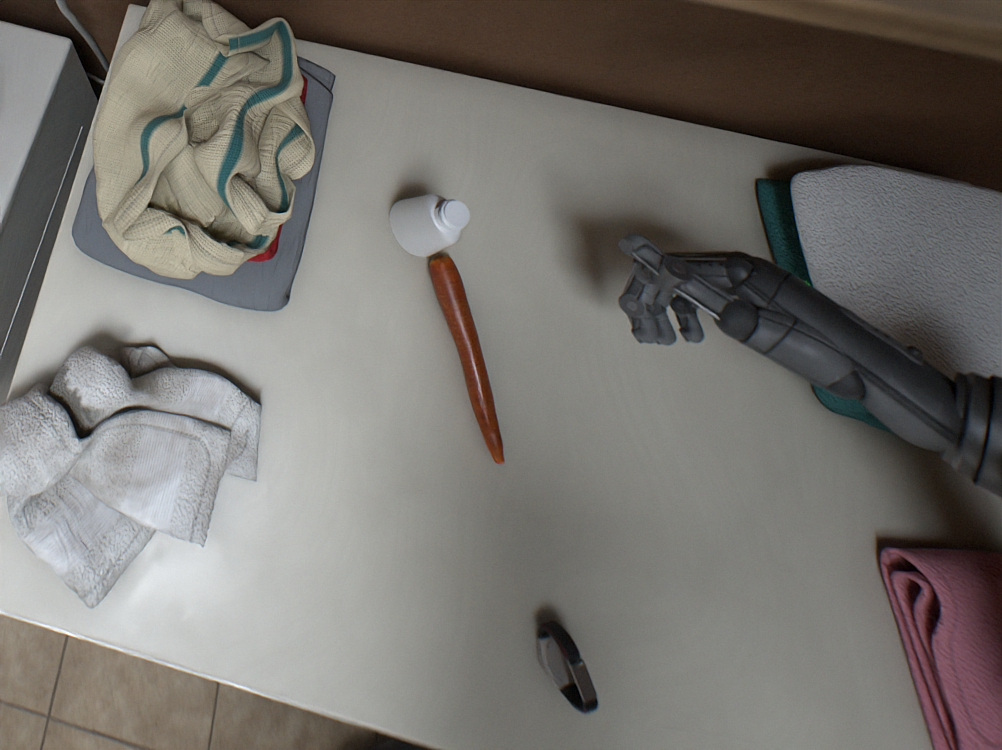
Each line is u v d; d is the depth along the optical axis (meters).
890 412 0.363
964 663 0.464
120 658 1.110
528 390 0.558
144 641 0.478
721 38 0.544
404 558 0.503
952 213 0.560
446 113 0.678
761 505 0.523
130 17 0.726
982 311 0.524
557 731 0.459
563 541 0.510
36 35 0.752
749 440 0.544
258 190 0.553
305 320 0.582
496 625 0.485
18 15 0.892
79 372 0.502
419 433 0.542
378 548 0.506
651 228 0.625
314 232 0.618
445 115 0.677
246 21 0.735
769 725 0.462
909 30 0.207
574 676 0.444
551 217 0.628
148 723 1.073
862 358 0.373
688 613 0.490
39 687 1.092
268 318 0.582
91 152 0.652
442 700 0.465
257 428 0.537
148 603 0.488
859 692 0.471
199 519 0.492
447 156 0.656
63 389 0.506
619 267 0.608
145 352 0.555
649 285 0.459
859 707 0.467
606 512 0.519
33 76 0.727
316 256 0.608
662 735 0.459
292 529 0.510
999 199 0.566
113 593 0.490
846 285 0.546
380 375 0.562
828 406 0.548
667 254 0.479
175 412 0.530
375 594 0.492
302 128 0.573
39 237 0.831
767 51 0.545
